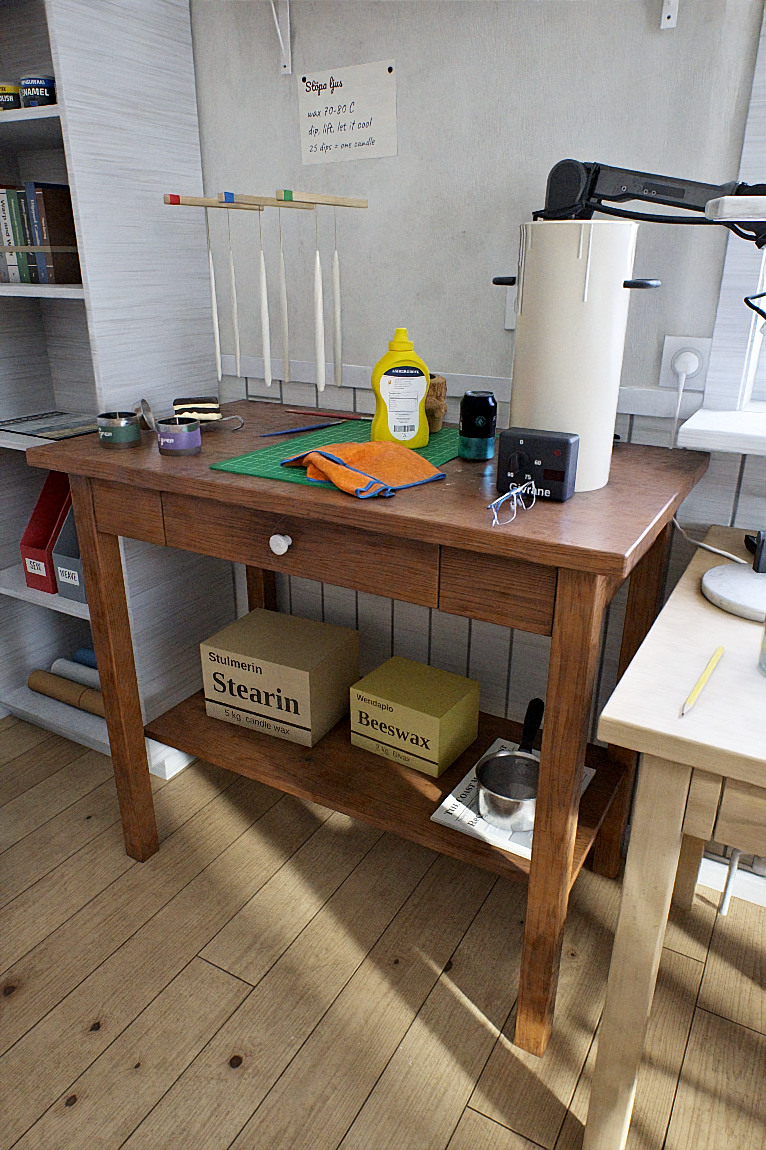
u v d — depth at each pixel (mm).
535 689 1655
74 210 1401
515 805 1296
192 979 1384
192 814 1790
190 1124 1154
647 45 1182
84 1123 1154
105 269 1468
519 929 1490
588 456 1070
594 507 1023
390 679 1543
